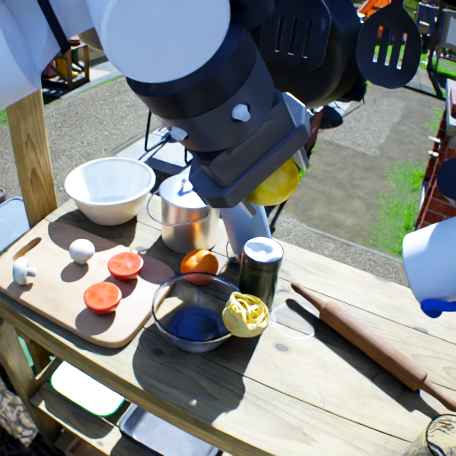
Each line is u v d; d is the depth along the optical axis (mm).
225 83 252
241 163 343
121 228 916
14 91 209
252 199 435
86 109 3615
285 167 417
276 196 423
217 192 357
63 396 1083
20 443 1274
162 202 824
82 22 255
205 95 252
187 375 638
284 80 592
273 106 318
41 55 241
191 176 375
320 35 436
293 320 743
